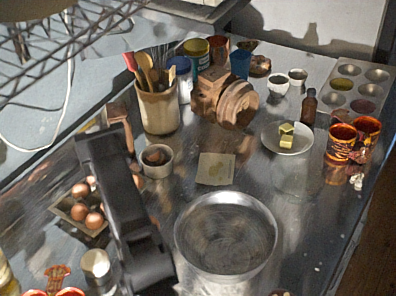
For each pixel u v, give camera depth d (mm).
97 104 1403
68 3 800
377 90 1480
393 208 2313
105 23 1166
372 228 2234
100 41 1217
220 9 995
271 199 1211
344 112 1318
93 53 1262
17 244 1159
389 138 1351
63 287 1064
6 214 1175
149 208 1213
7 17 774
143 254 663
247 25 1873
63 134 1320
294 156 1321
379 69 1538
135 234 681
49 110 1245
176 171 1305
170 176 1293
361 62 1572
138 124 1466
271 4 1763
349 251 1866
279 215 1172
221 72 1379
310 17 1710
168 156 1321
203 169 1299
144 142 1403
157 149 1305
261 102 1510
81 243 1147
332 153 1280
